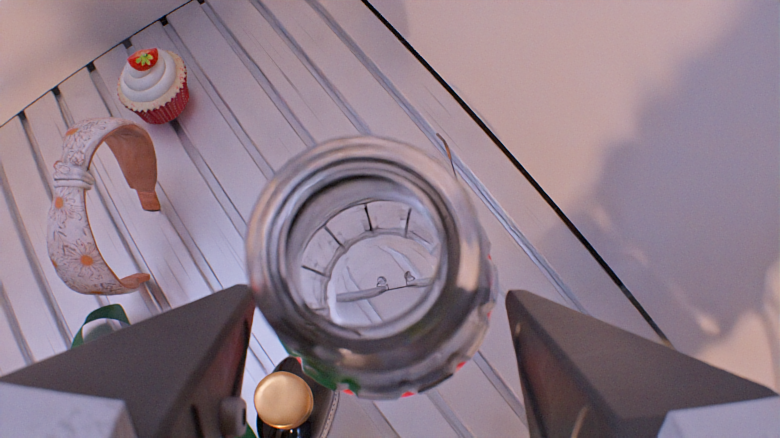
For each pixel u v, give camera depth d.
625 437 0.057
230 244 0.477
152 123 0.516
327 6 0.573
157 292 0.471
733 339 0.376
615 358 0.077
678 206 0.357
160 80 0.475
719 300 0.369
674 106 0.310
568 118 0.410
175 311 0.090
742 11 0.230
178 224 0.494
